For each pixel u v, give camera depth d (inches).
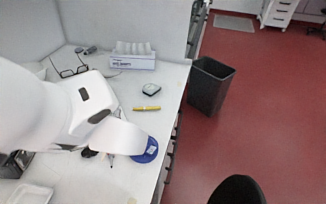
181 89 38.03
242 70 115.69
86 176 23.72
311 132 81.27
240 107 90.49
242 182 20.03
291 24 185.88
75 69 40.96
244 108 90.14
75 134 10.15
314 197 60.48
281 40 154.42
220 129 79.50
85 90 10.53
